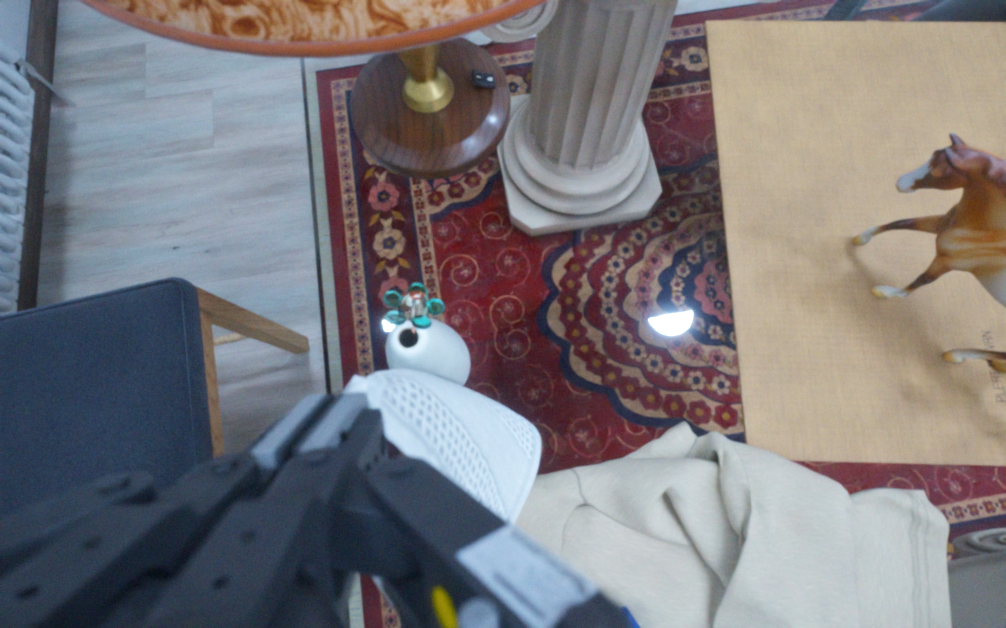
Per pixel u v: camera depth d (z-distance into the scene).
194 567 0.065
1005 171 0.291
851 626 0.354
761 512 0.361
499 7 0.189
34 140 1.320
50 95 1.398
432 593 0.077
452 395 0.246
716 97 0.483
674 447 0.389
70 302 0.743
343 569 0.097
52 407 0.695
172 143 1.358
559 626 0.059
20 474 0.679
